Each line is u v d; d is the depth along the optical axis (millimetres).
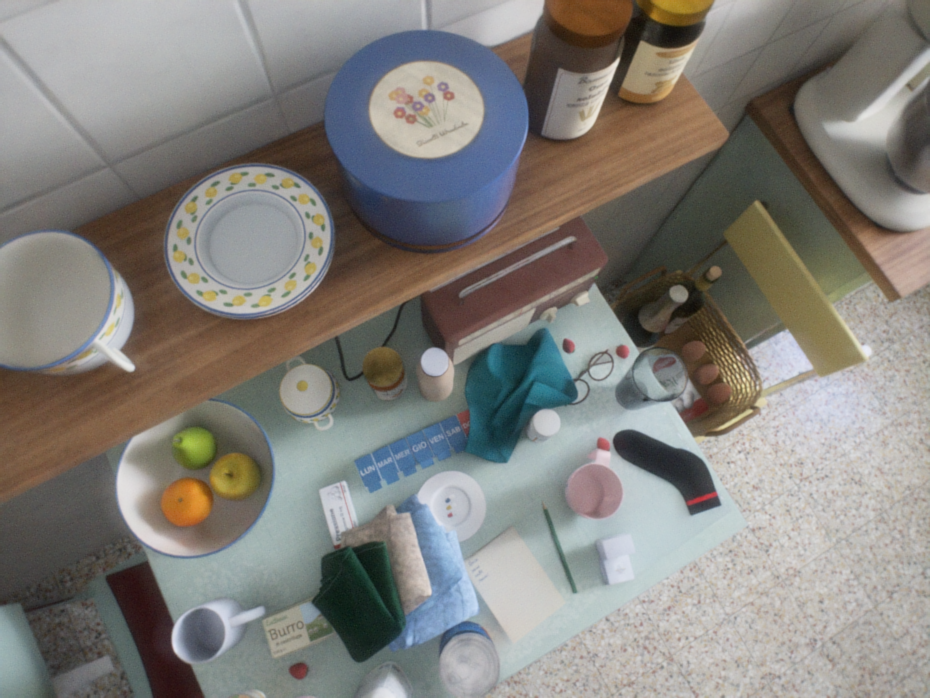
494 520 1006
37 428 485
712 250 1332
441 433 1011
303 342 516
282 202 527
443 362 892
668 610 1696
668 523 1018
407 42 490
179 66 448
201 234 516
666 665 1657
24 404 490
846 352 1107
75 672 1428
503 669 945
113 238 533
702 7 489
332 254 520
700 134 593
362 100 472
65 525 1310
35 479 477
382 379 942
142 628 1173
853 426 1868
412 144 461
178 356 507
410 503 979
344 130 465
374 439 1032
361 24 501
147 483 949
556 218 560
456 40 493
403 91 474
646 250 1755
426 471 1022
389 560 900
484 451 1014
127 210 541
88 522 1379
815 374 1213
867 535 1779
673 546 1008
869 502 1806
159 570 959
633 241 1633
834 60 1153
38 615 1611
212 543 918
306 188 529
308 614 916
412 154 459
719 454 1824
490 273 947
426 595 888
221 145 543
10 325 477
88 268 501
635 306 1407
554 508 1016
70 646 1595
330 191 556
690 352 1370
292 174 532
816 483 1814
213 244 523
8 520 1105
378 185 454
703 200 1414
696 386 1390
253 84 499
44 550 1399
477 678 841
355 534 950
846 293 1154
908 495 1818
